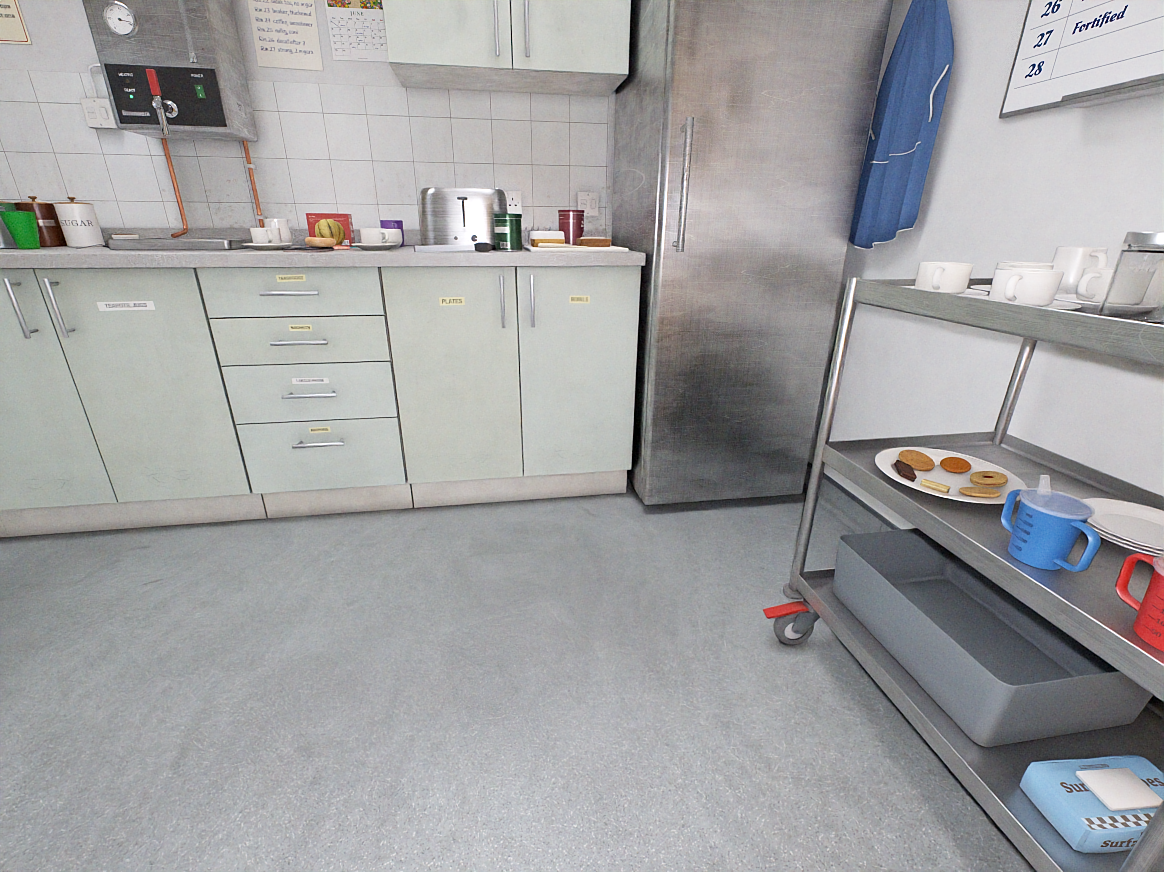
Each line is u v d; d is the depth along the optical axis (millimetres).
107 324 1515
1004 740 882
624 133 1893
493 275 1635
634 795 972
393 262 1552
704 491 1911
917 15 1408
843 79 1477
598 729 1099
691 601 1476
